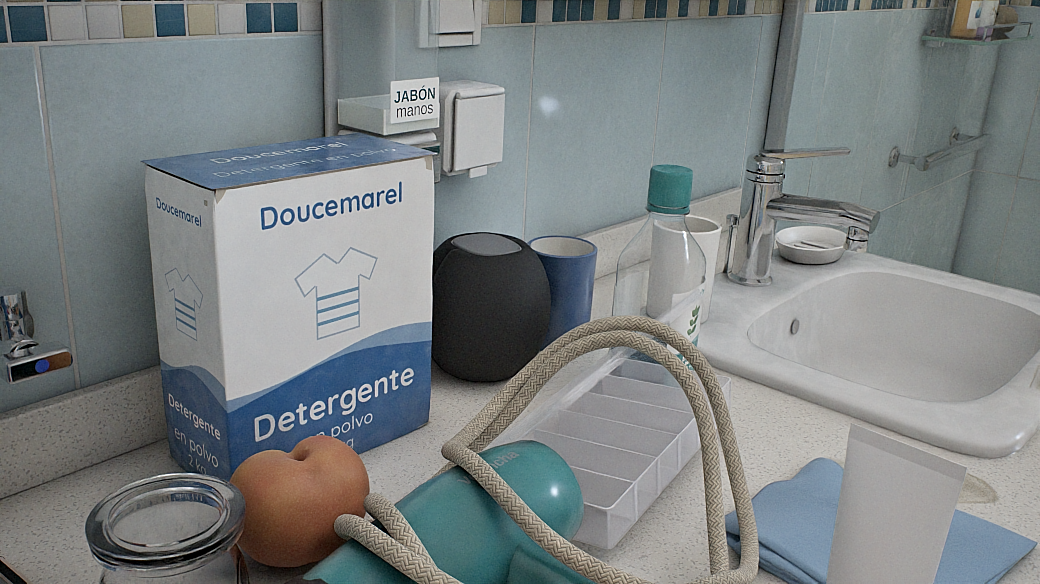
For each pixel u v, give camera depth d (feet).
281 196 2.047
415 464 2.405
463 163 2.873
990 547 2.117
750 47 4.383
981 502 2.362
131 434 2.380
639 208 4.016
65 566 1.956
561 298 3.023
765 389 2.925
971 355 3.817
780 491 2.308
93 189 2.189
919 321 3.945
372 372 2.387
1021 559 2.144
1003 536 2.167
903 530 1.549
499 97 2.918
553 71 3.343
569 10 3.321
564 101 3.435
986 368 3.772
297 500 1.868
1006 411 2.758
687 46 3.969
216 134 2.394
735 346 3.119
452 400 2.751
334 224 2.172
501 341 2.735
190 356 2.154
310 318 2.193
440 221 3.104
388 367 2.424
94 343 2.291
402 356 2.451
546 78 3.324
